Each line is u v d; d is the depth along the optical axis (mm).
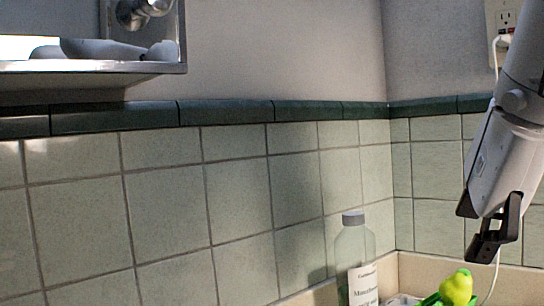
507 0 640
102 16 323
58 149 412
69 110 416
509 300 720
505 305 726
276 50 648
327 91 737
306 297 682
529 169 376
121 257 469
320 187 719
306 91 699
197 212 545
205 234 554
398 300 791
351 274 633
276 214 646
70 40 306
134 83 444
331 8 738
